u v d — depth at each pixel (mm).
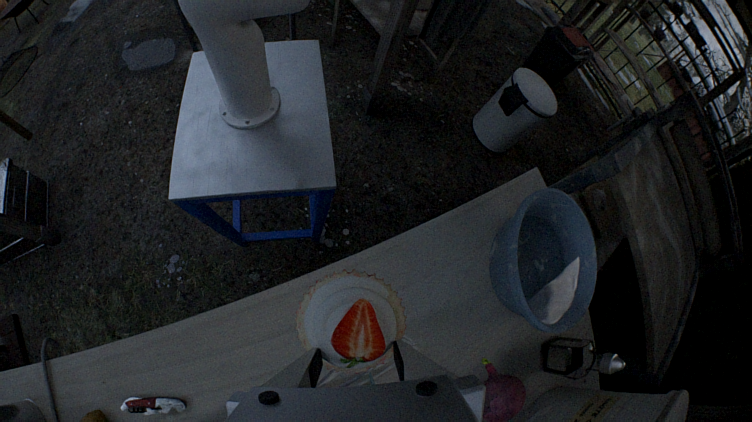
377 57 931
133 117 1216
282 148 503
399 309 160
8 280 934
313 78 548
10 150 1135
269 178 487
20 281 946
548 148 1323
